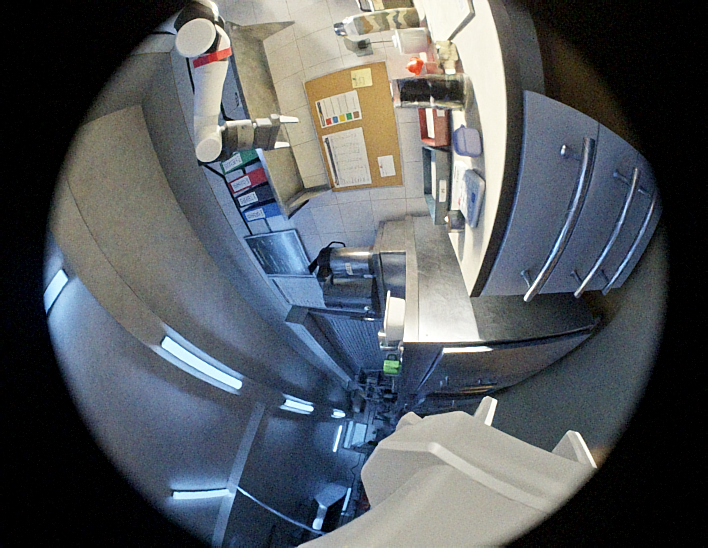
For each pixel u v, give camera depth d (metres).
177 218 1.258
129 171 0.588
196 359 1.194
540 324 0.329
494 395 0.997
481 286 0.317
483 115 0.167
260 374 2.420
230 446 1.393
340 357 2.806
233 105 0.604
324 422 4.467
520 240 0.219
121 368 0.501
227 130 0.271
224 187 1.034
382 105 0.571
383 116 0.608
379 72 0.458
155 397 0.749
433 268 0.601
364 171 0.818
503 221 0.215
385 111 0.589
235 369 1.956
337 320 1.903
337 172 0.849
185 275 1.404
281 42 0.351
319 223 1.123
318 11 0.222
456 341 0.389
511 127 0.124
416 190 0.843
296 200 0.874
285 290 1.764
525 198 0.173
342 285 1.134
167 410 0.816
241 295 2.238
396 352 0.847
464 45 0.104
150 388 0.735
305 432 3.379
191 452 0.805
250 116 0.479
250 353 2.293
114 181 0.462
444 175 0.430
